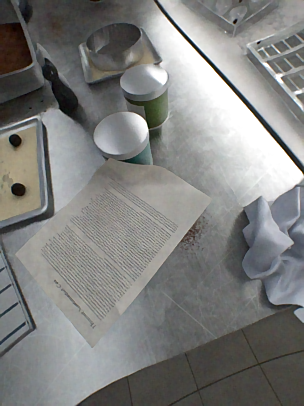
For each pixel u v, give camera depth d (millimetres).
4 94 555
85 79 549
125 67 563
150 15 687
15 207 413
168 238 352
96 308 320
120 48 606
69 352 298
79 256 358
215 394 937
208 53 560
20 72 518
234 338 1010
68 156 459
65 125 502
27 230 392
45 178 424
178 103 489
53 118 518
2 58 611
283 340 986
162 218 369
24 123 509
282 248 272
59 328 313
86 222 384
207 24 623
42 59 474
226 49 560
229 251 333
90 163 444
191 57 560
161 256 341
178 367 986
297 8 577
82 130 488
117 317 311
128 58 546
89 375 284
